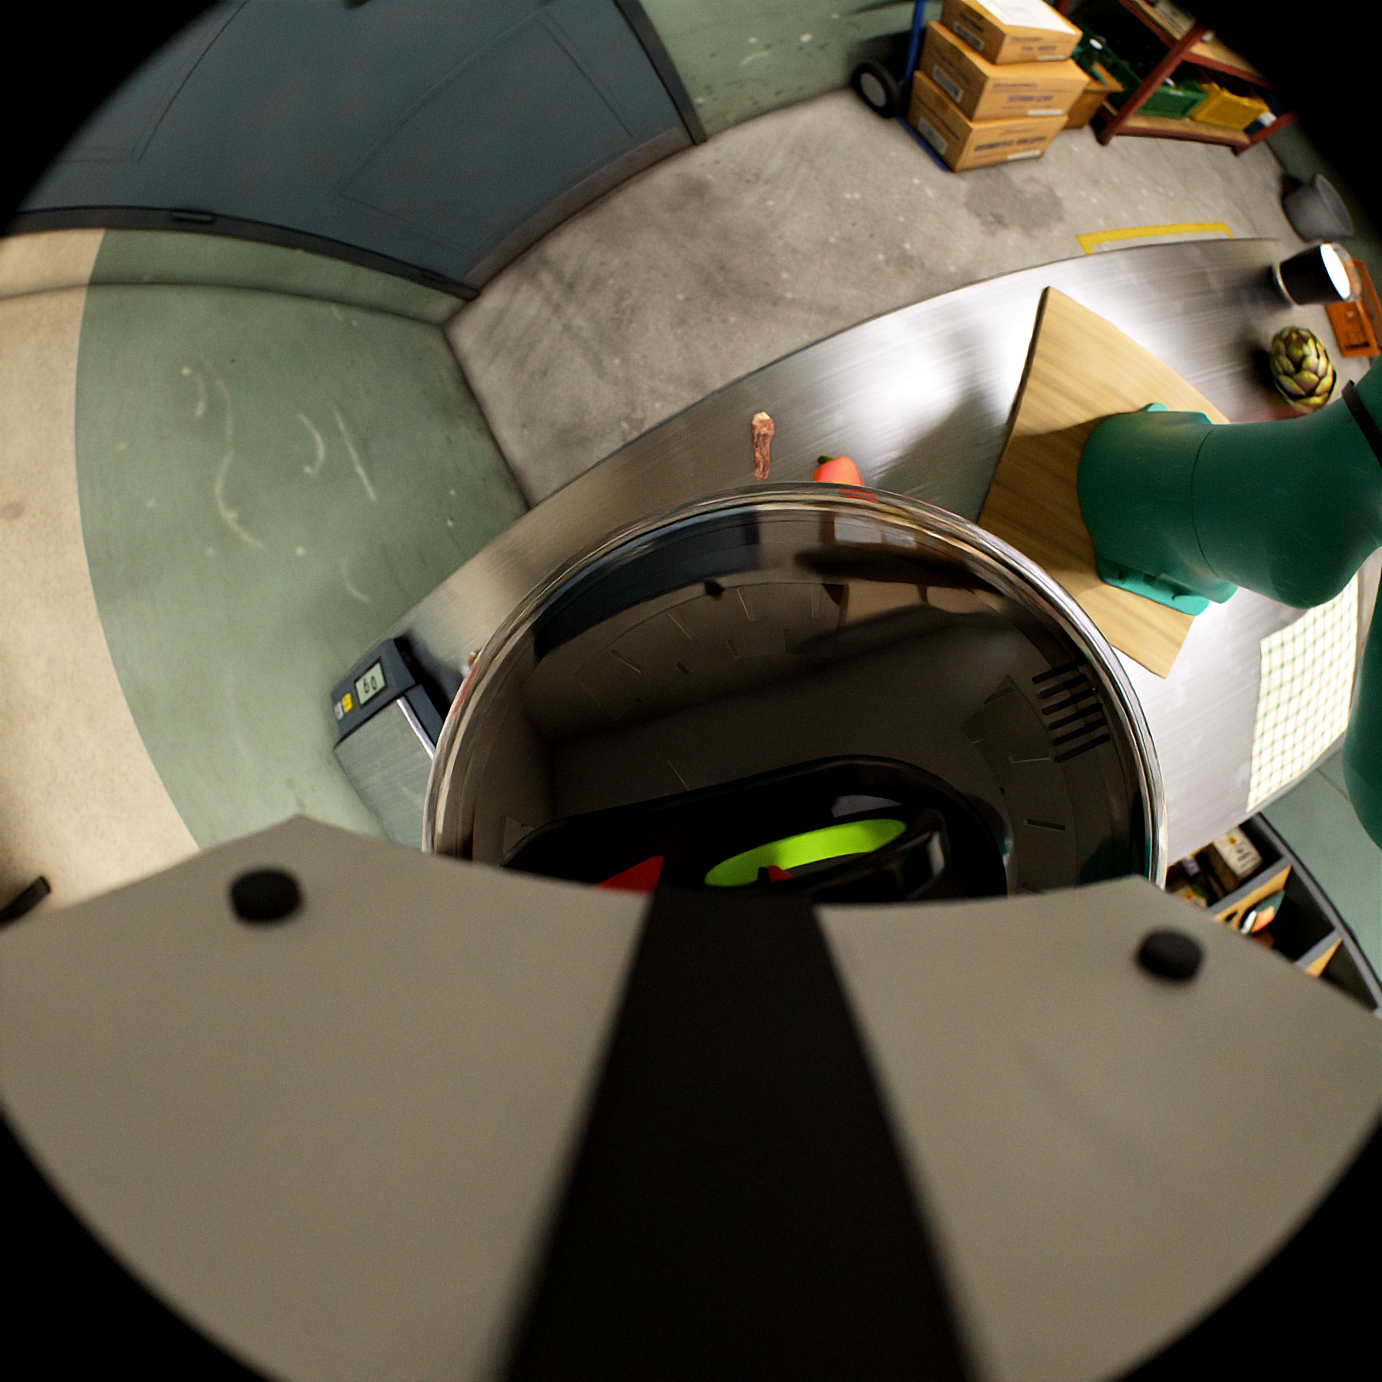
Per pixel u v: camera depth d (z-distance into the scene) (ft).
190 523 1.463
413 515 3.113
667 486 1.328
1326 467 0.182
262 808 1.580
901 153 2.254
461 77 1.045
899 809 0.286
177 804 1.170
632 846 0.396
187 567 1.438
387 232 2.185
